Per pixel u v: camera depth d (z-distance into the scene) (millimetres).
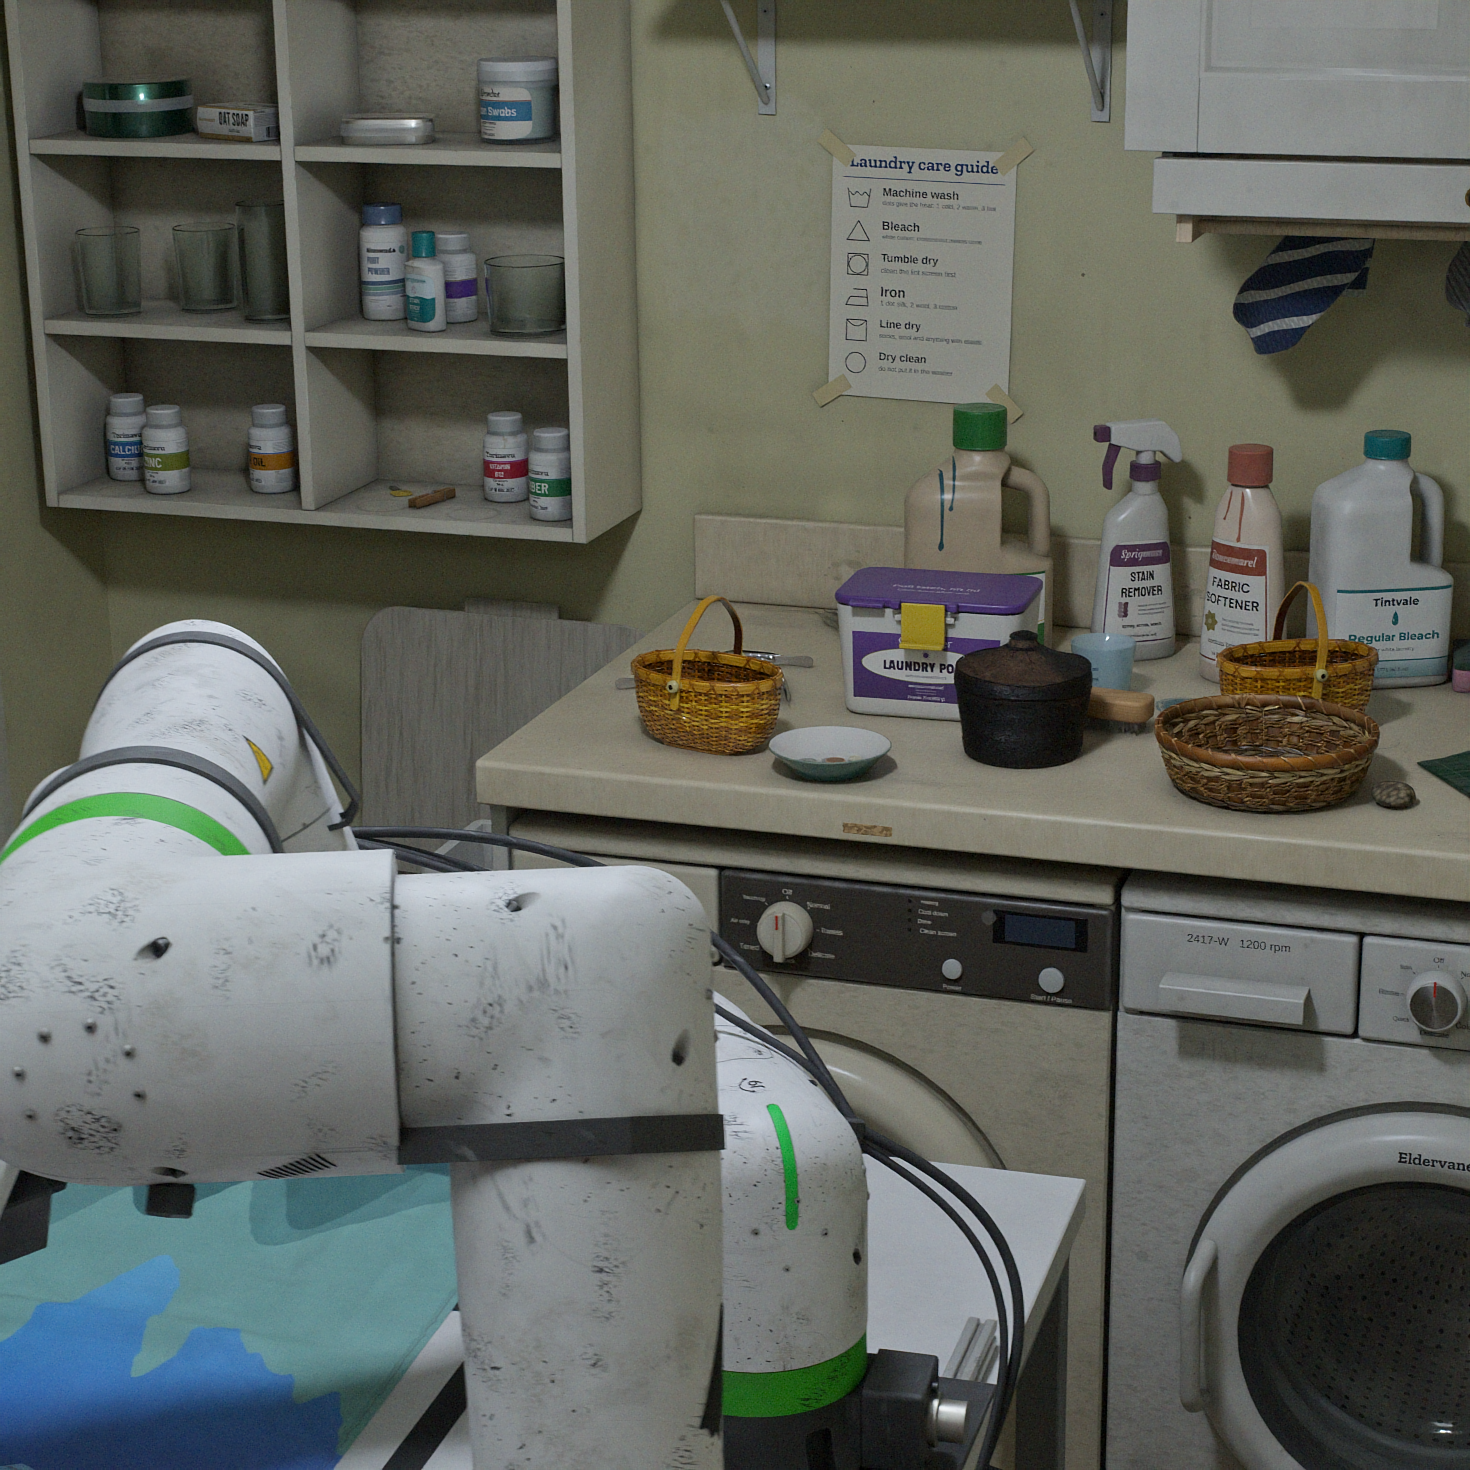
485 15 3373
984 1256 1879
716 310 3391
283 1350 2082
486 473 3450
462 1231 1134
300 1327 2126
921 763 2890
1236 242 3181
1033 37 3188
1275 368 3207
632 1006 1122
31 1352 2098
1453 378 3149
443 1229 2268
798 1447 1834
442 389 3523
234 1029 1098
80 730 3725
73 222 3513
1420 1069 2720
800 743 2900
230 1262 2221
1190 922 2748
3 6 3431
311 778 1558
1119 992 2800
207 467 3654
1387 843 2655
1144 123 2858
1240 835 2687
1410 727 2977
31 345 3546
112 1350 2099
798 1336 1812
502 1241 1115
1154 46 2834
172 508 3485
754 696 2884
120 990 1097
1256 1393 2828
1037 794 2797
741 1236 1789
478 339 3304
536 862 2950
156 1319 2116
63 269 3501
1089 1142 2848
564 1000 1117
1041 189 3232
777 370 3388
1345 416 3197
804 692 3121
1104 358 3263
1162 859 2716
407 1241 2250
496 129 3285
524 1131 1112
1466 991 2681
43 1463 1958
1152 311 3232
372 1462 1955
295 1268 2211
